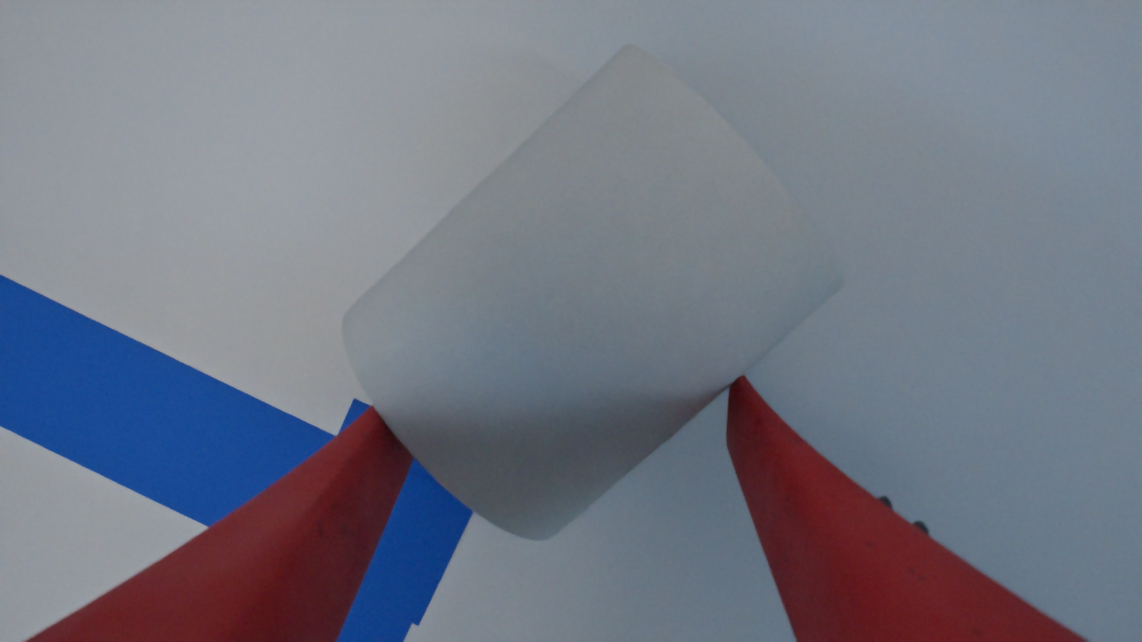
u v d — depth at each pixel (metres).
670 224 0.135
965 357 0.202
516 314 0.140
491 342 0.140
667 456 0.209
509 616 0.217
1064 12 0.189
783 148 0.197
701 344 0.143
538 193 0.143
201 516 0.217
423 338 0.144
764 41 0.193
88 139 0.203
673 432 0.163
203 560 0.095
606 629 0.217
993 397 0.204
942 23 0.191
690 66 0.195
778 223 0.136
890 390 0.204
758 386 0.206
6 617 0.224
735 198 0.134
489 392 0.141
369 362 0.148
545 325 0.139
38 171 0.205
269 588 0.094
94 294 0.209
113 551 0.220
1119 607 0.210
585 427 0.145
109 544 0.219
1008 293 0.200
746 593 0.214
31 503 0.219
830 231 0.199
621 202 0.137
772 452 0.133
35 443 0.216
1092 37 0.190
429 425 0.142
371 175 0.202
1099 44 0.190
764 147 0.197
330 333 0.208
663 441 0.164
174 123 0.202
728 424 0.171
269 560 0.097
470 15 0.195
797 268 0.142
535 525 0.155
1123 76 0.191
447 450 0.143
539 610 0.217
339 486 0.120
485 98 0.198
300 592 0.101
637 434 0.151
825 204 0.198
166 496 0.216
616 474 0.159
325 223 0.204
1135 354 0.201
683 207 0.135
